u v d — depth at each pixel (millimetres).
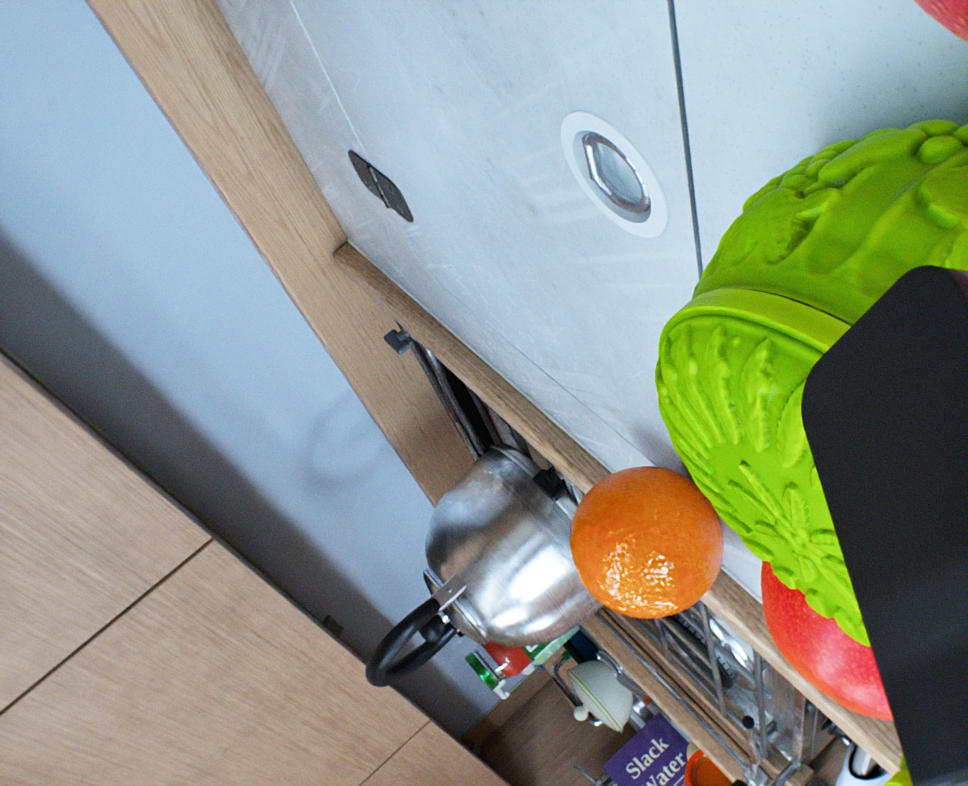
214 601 824
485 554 815
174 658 834
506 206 423
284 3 484
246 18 566
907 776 296
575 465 602
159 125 733
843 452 83
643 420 474
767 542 208
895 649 74
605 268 379
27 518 645
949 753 67
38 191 702
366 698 1105
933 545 71
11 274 725
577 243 385
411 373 938
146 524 720
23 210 703
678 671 1052
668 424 211
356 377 890
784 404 160
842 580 184
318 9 448
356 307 838
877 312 80
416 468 1037
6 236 706
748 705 985
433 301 681
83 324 789
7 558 653
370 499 1190
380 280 746
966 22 135
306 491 1100
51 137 686
